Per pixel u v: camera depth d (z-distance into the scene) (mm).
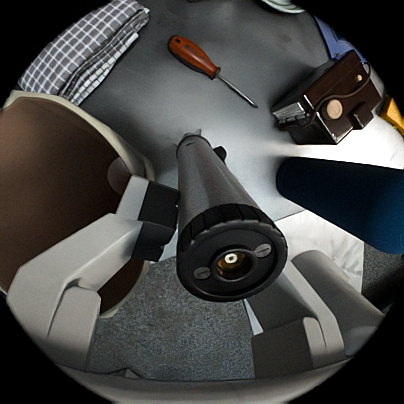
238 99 259
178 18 225
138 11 181
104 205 236
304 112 198
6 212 127
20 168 133
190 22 227
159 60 239
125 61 237
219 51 240
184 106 257
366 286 1538
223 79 238
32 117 104
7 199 128
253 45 239
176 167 279
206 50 239
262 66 248
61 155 167
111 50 204
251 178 290
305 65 249
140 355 1593
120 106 252
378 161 294
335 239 471
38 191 158
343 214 156
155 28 227
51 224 166
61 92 193
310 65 249
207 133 269
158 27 227
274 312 53
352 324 280
